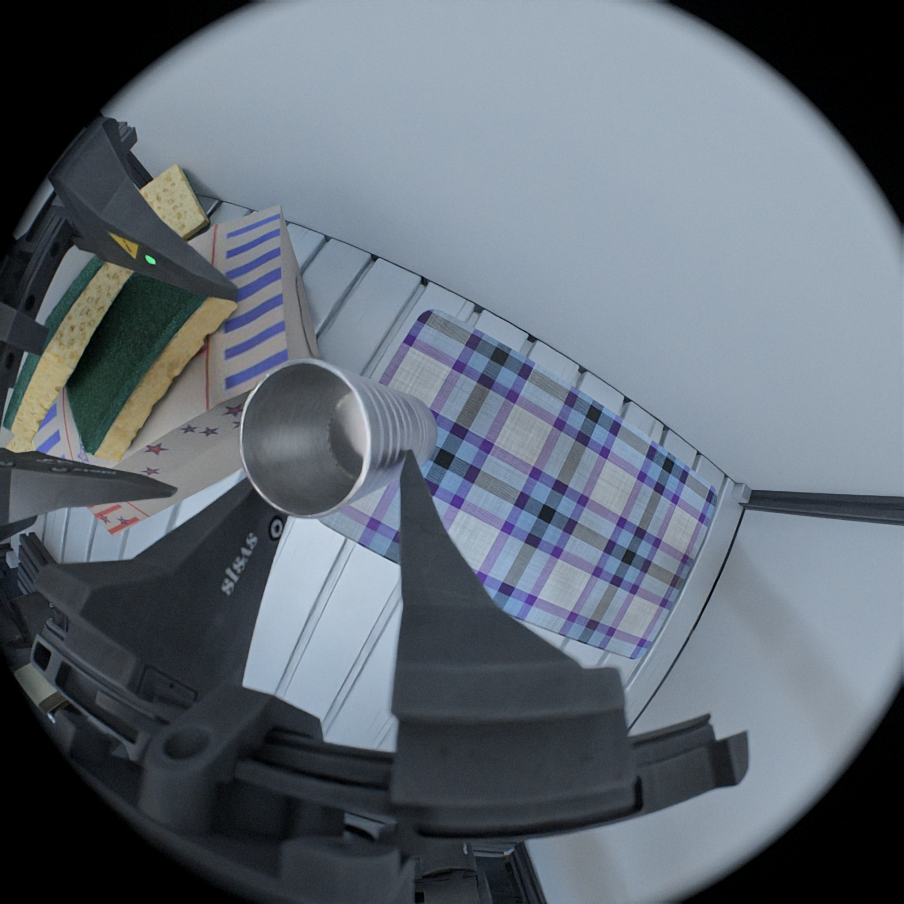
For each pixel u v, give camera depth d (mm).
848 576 164
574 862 202
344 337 282
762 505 292
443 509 284
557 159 120
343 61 90
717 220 102
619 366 272
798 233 77
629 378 280
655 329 201
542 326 279
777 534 270
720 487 337
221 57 77
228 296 89
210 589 66
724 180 82
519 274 226
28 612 143
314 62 90
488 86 92
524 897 181
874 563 141
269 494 80
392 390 112
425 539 70
